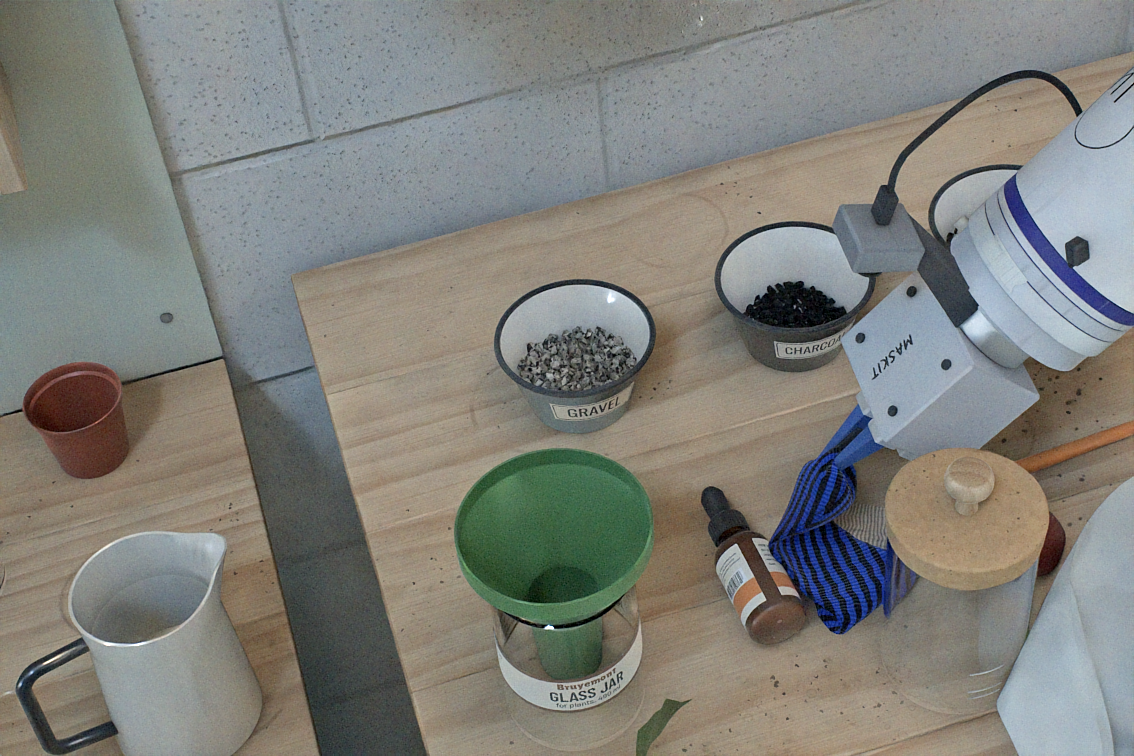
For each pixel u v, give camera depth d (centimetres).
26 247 127.7
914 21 139.3
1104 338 99.7
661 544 116.9
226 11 121.6
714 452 121.7
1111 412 121.7
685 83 136.7
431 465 122.6
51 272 129.7
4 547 128.5
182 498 130.3
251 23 122.7
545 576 104.9
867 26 138.2
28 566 127.2
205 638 109.5
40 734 110.4
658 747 107.1
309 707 118.5
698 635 112.1
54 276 130.0
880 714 107.6
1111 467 118.6
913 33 140.0
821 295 128.7
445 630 113.6
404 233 138.2
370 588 164.0
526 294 124.5
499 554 102.6
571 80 133.4
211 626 109.8
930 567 98.3
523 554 103.9
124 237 129.5
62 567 126.9
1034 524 99.2
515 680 104.1
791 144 141.8
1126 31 146.4
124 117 123.1
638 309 123.3
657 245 135.3
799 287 129.1
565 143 137.0
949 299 100.3
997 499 100.5
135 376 138.1
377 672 172.3
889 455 120.5
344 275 135.5
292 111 128.2
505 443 123.5
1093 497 117.1
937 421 103.3
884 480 119.1
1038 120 141.5
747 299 128.5
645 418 124.1
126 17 119.8
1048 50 145.2
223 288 136.7
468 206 138.3
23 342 133.0
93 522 129.4
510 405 125.7
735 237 135.3
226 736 114.5
